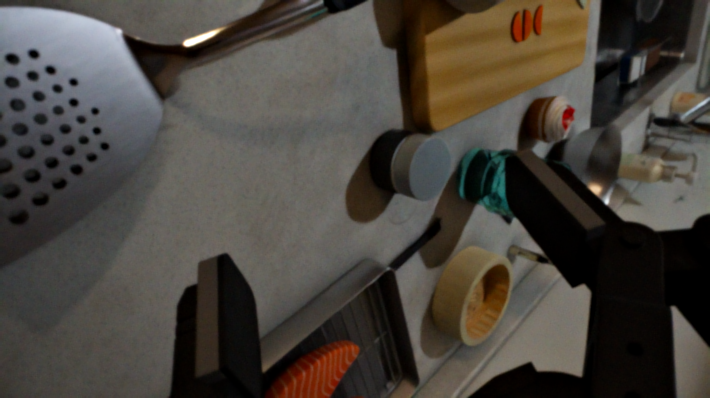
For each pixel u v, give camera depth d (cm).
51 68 23.1
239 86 30.7
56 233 23.8
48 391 26.9
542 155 69.7
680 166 106.1
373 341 46.8
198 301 10.7
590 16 69.4
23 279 24.5
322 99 36.1
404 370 54.2
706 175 101.1
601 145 76.6
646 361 7.4
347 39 36.4
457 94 45.4
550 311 70.9
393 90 41.9
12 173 21.8
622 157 92.9
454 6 38.8
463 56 44.5
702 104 100.6
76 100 23.6
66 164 23.6
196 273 32.0
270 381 37.2
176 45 25.4
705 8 123.9
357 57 37.7
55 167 23.3
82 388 28.3
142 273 29.2
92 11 23.7
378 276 42.0
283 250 37.2
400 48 41.1
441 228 53.2
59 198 23.6
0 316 24.2
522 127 62.5
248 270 35.2
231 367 9.5
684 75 124.3
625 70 117.0
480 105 49.0
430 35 40.1
